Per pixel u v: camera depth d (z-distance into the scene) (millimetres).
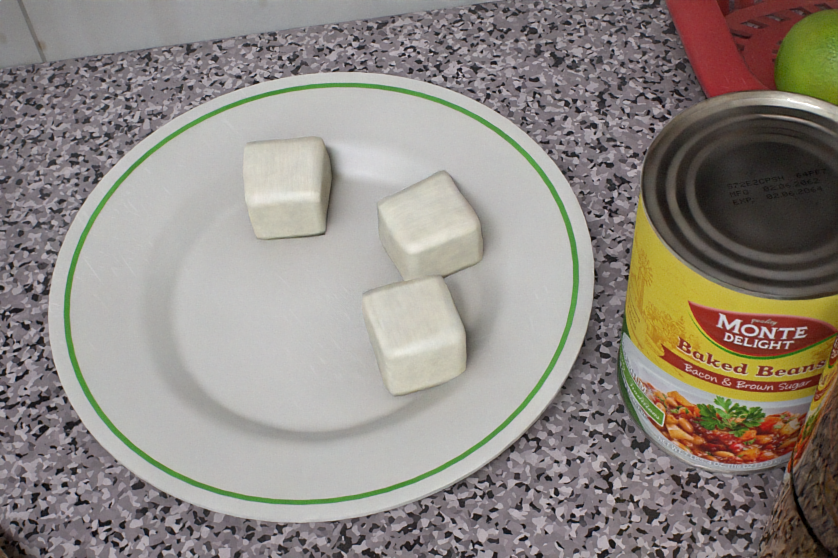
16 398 449
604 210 482
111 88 539
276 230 470
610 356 443
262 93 500
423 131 488
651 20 542
